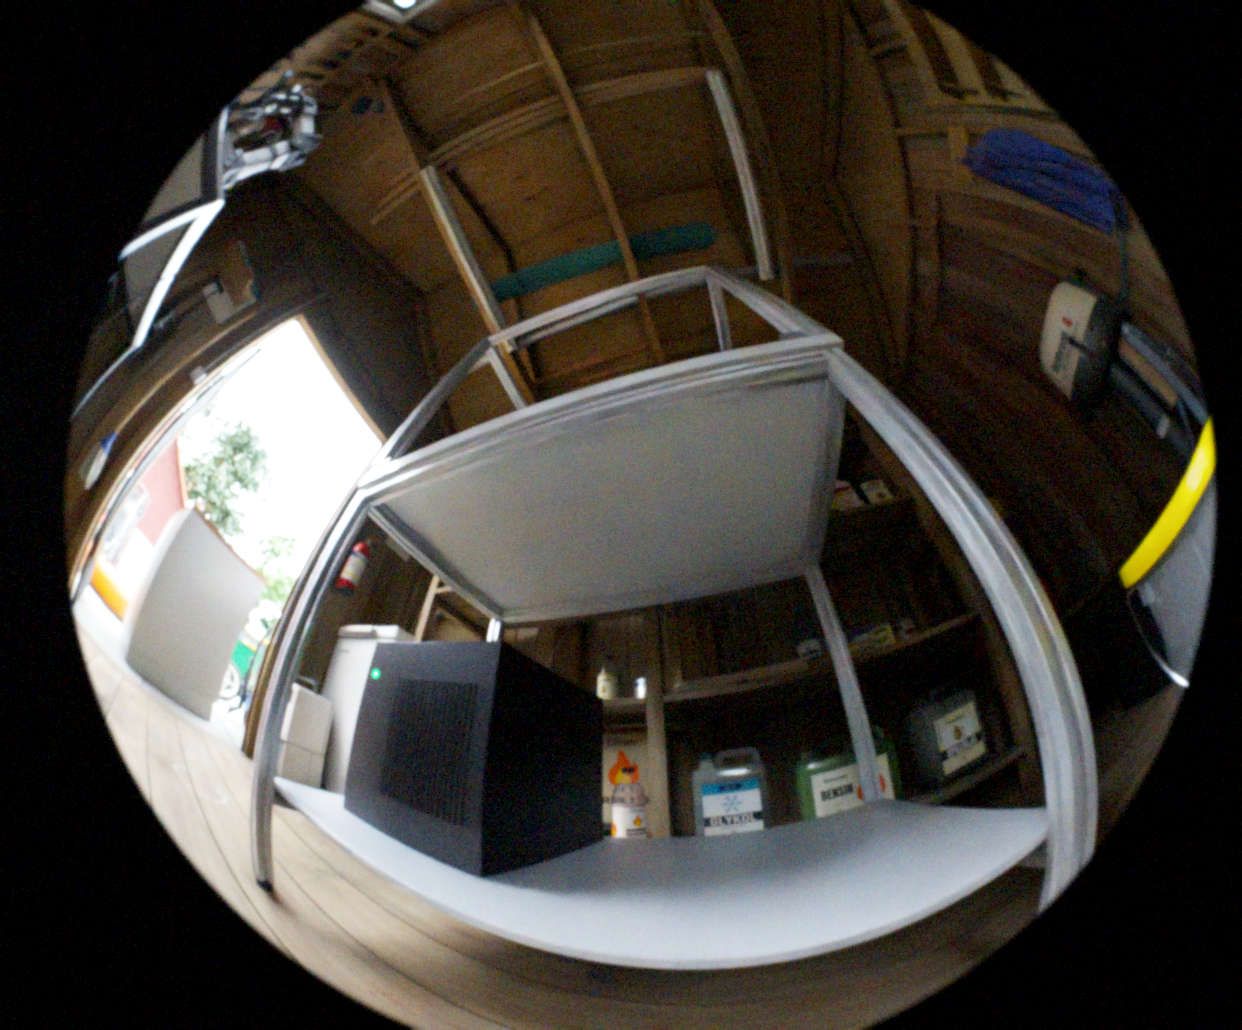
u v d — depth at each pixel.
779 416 0.508
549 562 0.778
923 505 0.908
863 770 0.434
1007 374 0.954
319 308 1.250
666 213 1.885
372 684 0.393
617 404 0.455
